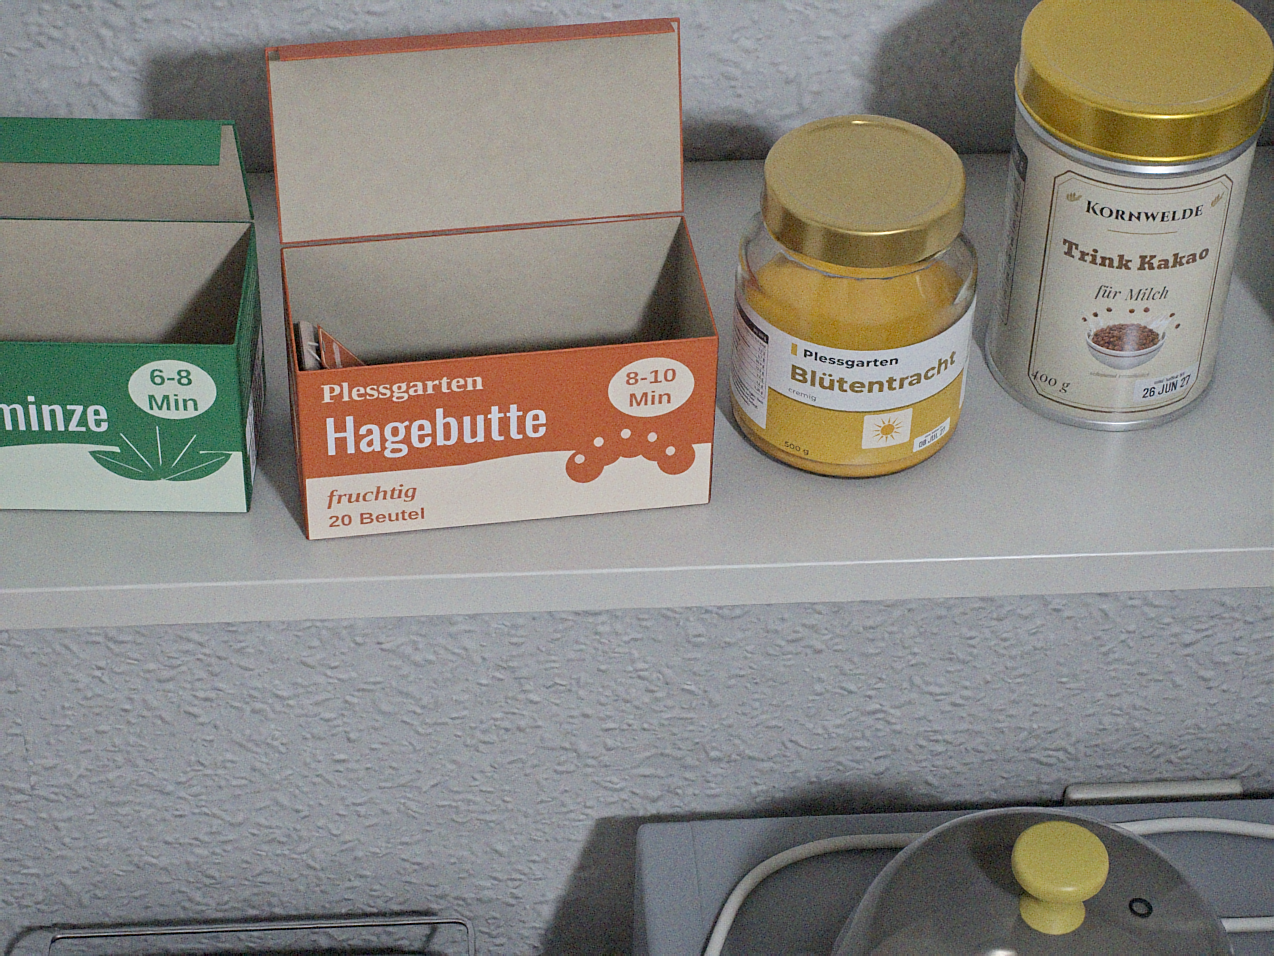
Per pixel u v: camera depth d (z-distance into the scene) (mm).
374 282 1026
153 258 1031
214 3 1115
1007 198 1040
